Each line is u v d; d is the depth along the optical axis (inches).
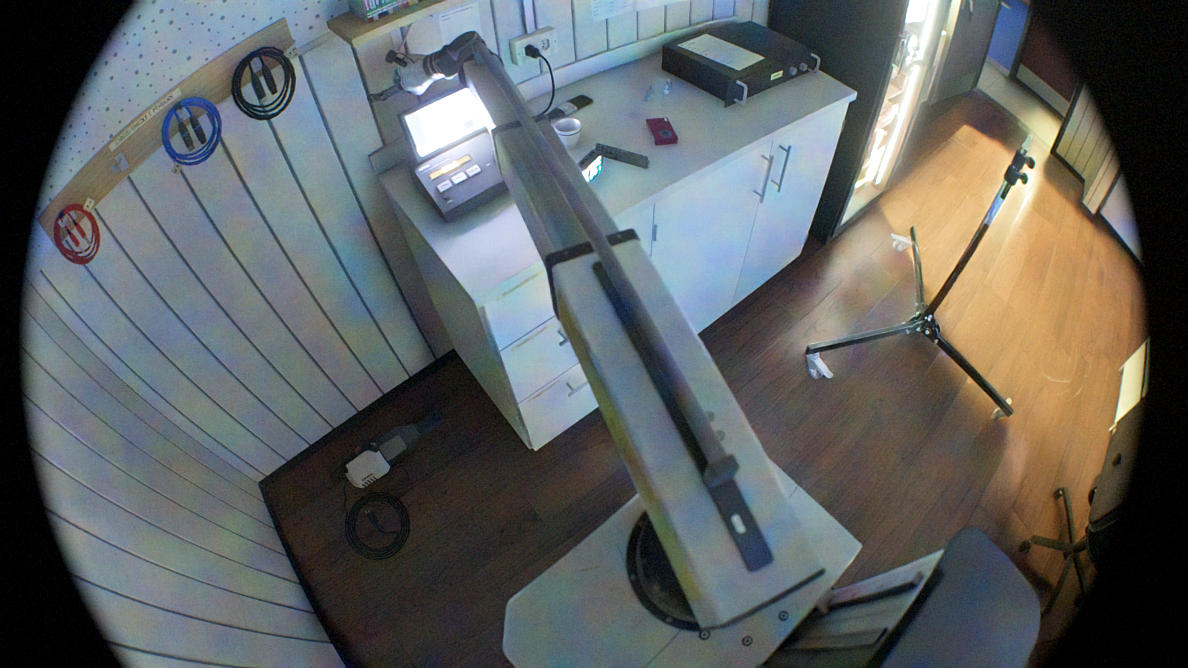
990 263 82.28
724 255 60.42
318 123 38.60
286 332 51.65
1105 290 77.36
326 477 66.51
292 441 63.35
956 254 83.65
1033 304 76.23
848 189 71.90
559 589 18.98
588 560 19.60
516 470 66.67
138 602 22.29
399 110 43.40
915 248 76.76
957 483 59.94
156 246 33.51
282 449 62.86
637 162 43.55
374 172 46.49
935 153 102.13
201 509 42.27
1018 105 126.53
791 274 81.85
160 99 25.24
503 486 65.53
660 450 15.60
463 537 61.90
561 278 19.37
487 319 41.00
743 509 14.30
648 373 17.05
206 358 45.24
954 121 112.23
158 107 25.54
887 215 89.35
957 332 73.94
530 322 44.58
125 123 24.23
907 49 52.36
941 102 118.04
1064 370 67.33
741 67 48.23
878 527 58.48
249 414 54.72
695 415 14.93
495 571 59.43
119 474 29.39
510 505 64.10
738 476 14.98
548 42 46.61
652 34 55.13
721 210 52.40
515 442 68.81
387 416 71.56
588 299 18.77
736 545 13.76
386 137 44.60
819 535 19.33
